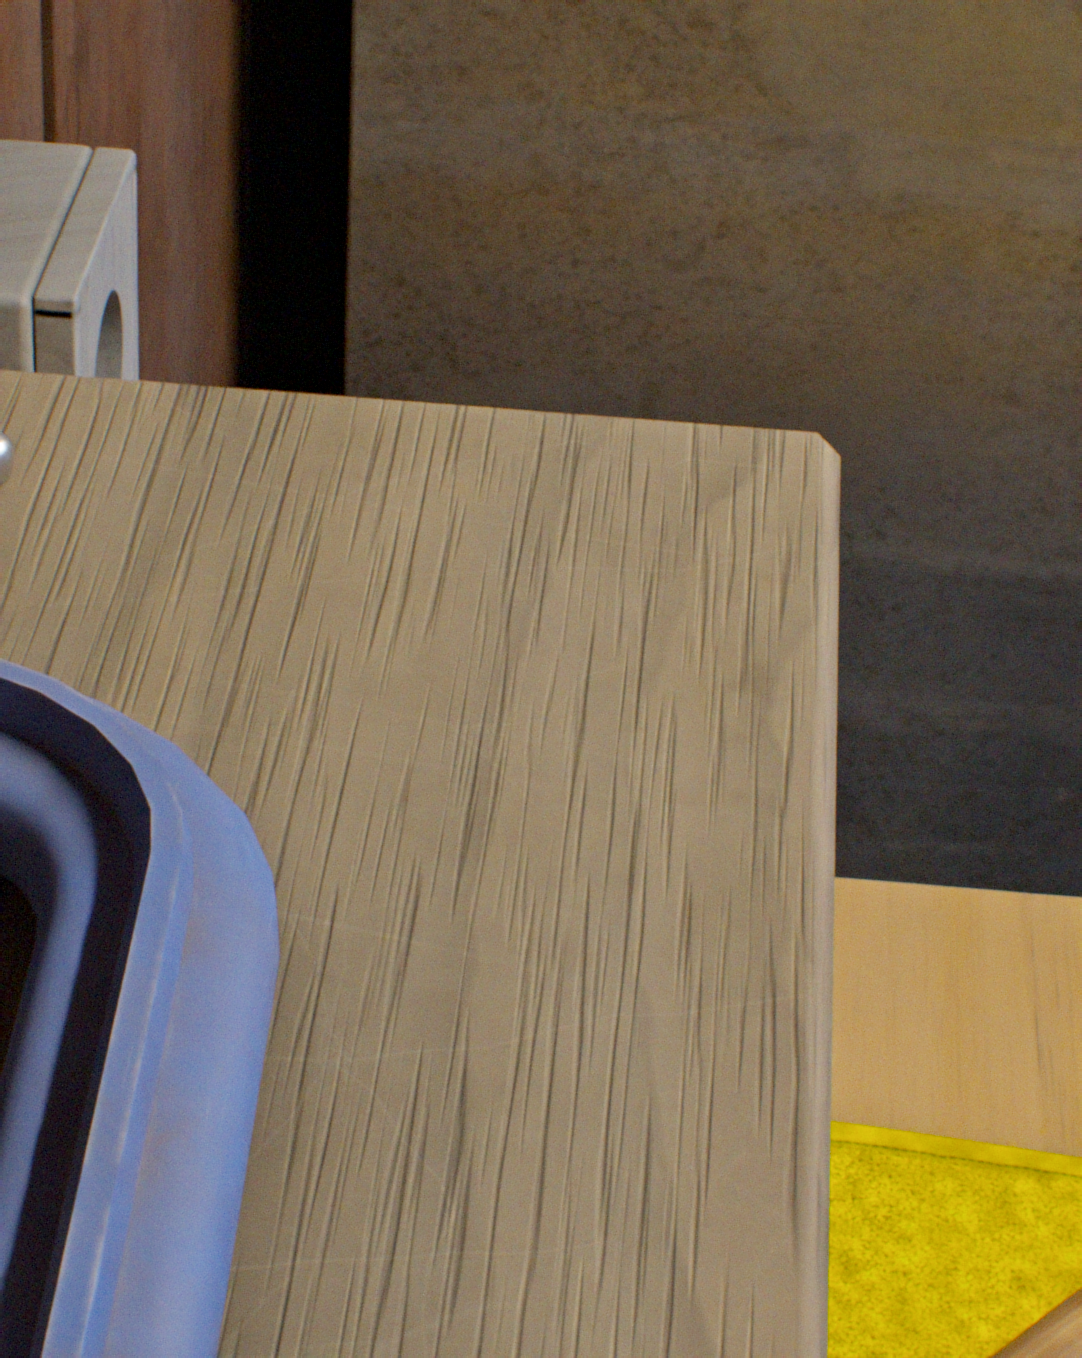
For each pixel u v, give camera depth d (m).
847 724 1.523
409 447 0.442
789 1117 0.340
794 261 1.412
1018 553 1.473
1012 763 1.527
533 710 0.395
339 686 0.397
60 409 0.445
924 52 1.362
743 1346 0.315
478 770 0.385
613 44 1.370
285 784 0.382
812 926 0.367
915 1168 1.167
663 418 1.452
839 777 1.537
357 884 0.368
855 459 1.456
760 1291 0.321
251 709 0.393
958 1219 1.147
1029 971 1.264
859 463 1.457
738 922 0.365
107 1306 0.290
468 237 1.417
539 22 1.367
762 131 1.384
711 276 1.418
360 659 0.402
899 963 1.264
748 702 0.399
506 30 1.370
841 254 1.409
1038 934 1.282
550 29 1.368
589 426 0.448
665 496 0.435
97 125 1.122
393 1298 0.318
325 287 1.851
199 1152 0.310
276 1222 0.325
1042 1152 1.176
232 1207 0.310
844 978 1.255
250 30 1.467
